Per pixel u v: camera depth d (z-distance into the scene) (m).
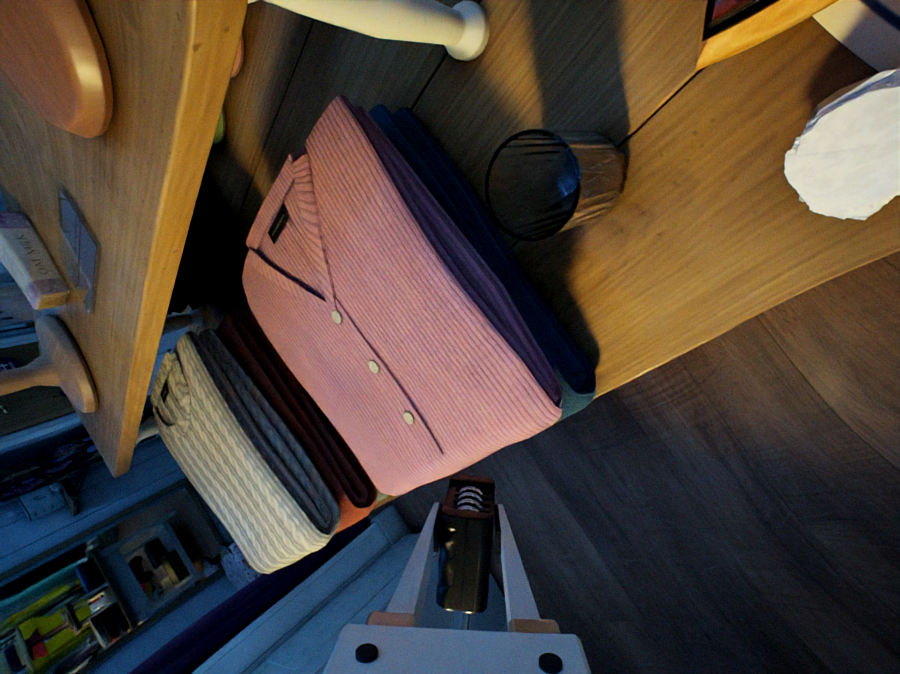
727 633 1.288
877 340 0.885
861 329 0.890
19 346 1.626
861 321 0.886
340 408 0.504
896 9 0.257
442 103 0.417
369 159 0.353
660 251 0.346
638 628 1.480
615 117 0.333
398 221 0.354
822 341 0.927
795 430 1.010
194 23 0.205
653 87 0.312
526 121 0.375
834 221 0.280
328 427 0.600
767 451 1.060
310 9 0.262
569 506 1.488
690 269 0.337
